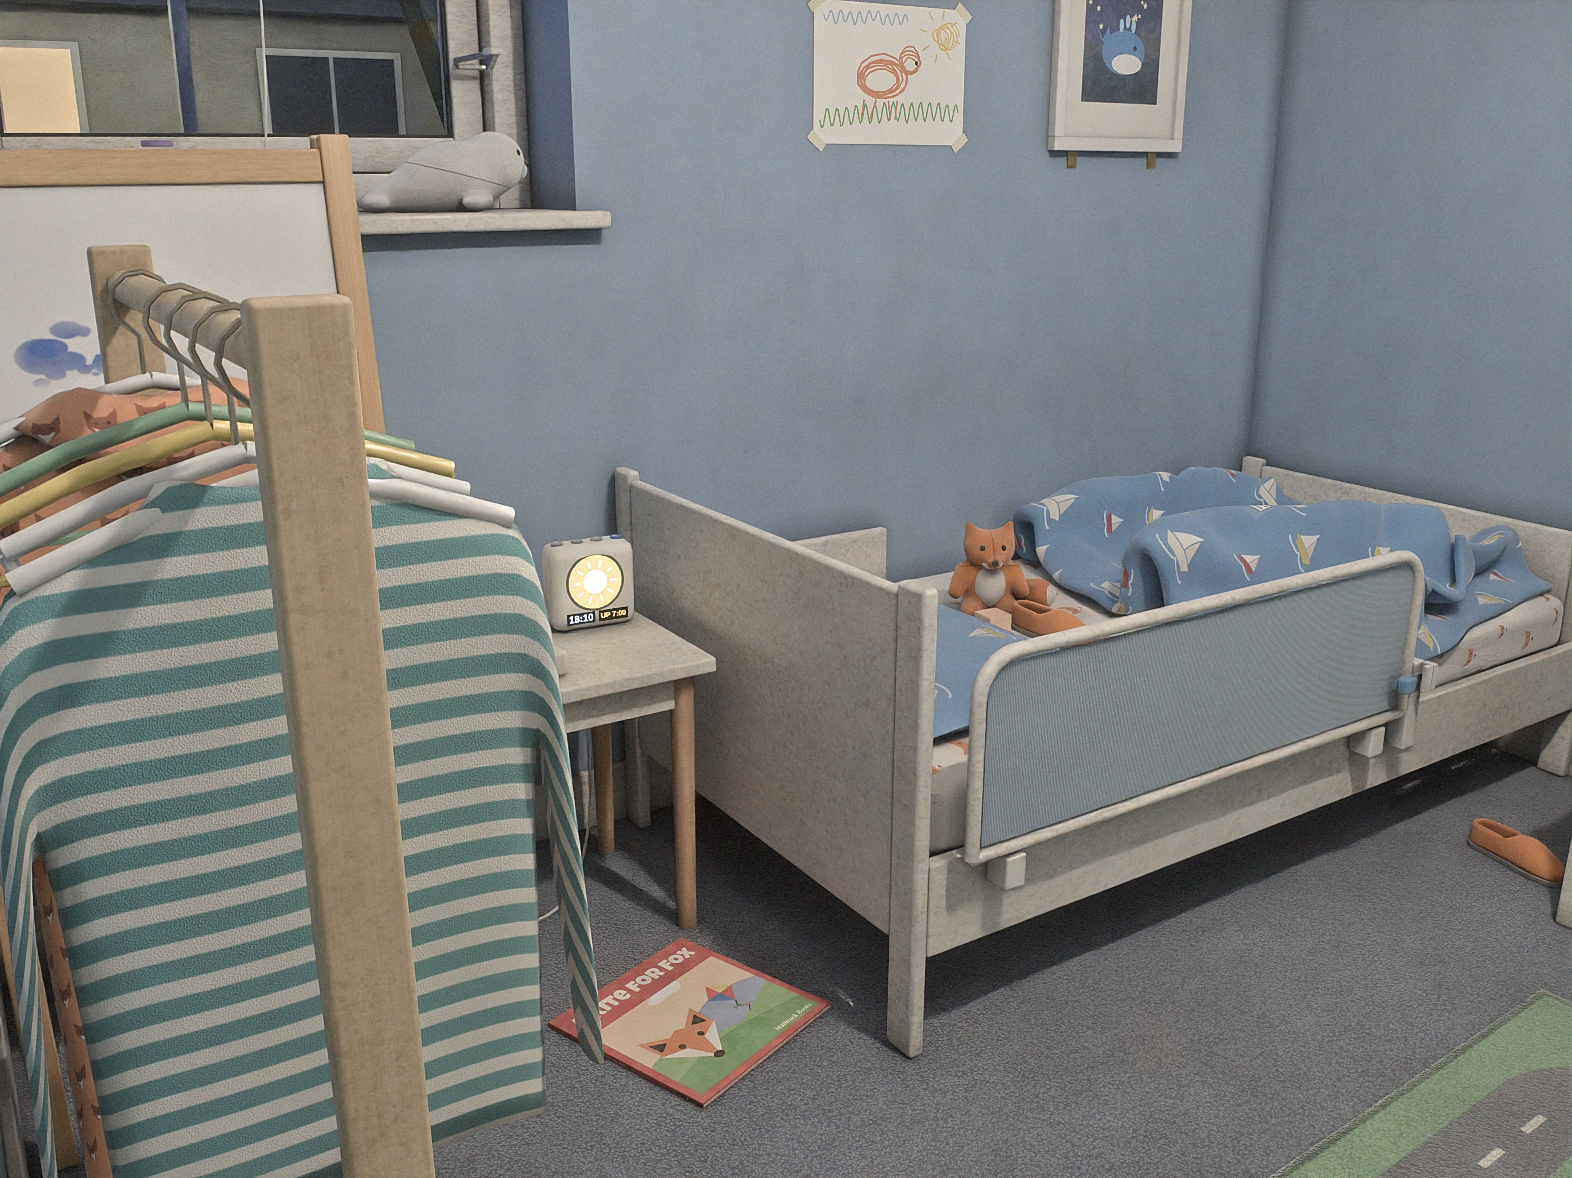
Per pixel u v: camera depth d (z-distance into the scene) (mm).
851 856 1628
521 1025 808
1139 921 1886
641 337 2014
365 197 1811
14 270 1305
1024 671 1493
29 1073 653
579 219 1880
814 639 1622
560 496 2006
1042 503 2368
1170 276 2582
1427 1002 1695
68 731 629
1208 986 1733
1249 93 2578
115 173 1340
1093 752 1589
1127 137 2423
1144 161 2473
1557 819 2176
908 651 1460
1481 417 2385
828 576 1574
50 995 1709
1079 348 2499
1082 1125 1479
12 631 609
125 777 647
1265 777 1839
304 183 1442
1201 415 2726
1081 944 1830
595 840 2119
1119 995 1715
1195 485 2476
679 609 1914
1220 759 1728
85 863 650
